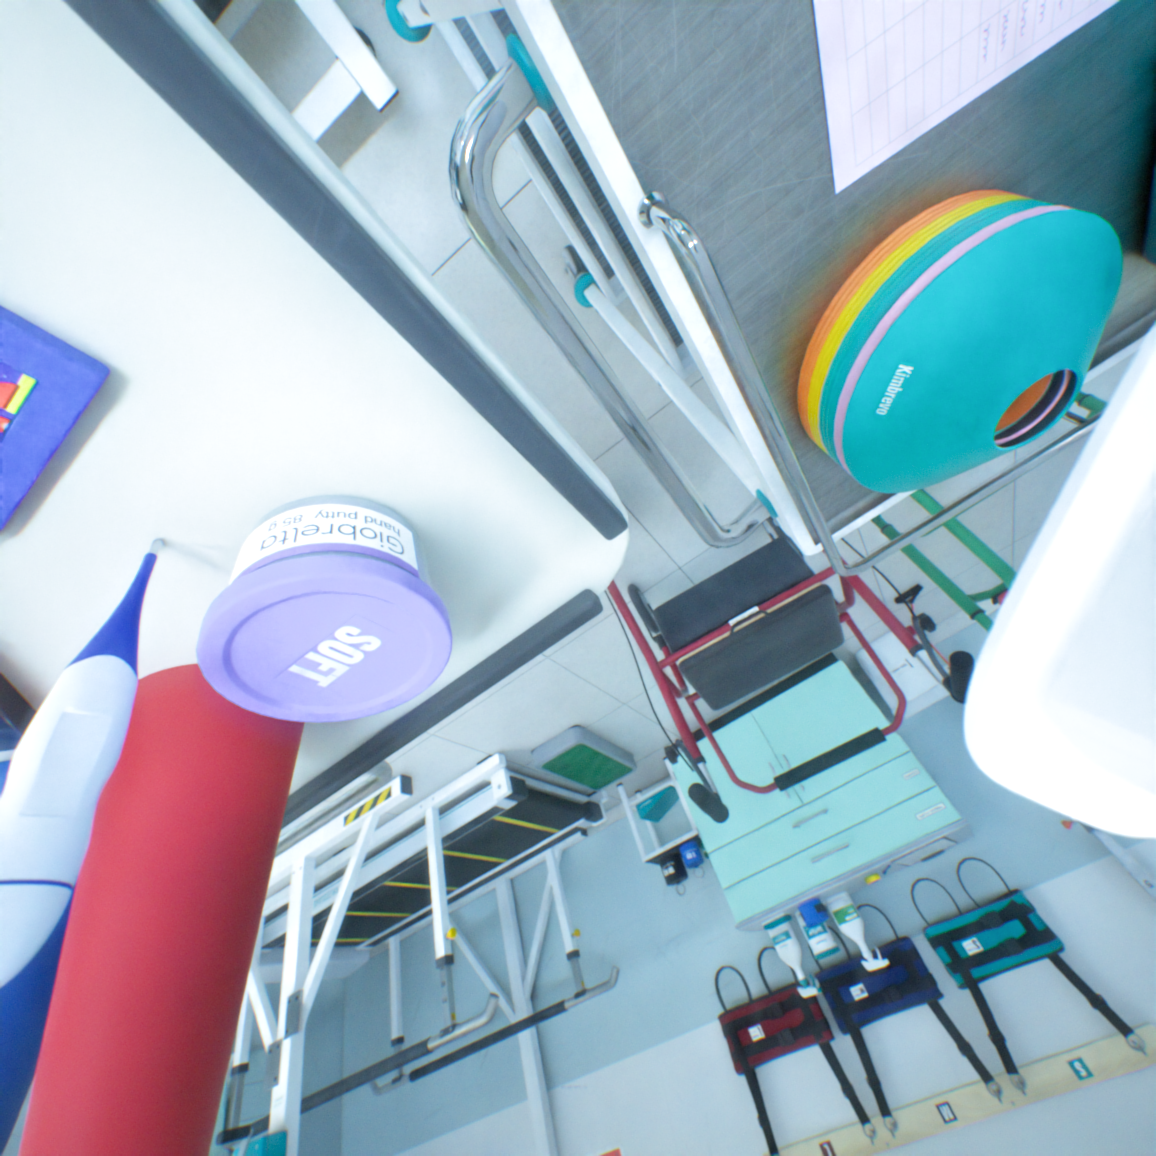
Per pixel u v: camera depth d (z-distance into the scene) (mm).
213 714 217
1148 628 60
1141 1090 1776
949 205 323
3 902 104
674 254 303
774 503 477
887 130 290
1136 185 356
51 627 197
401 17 708
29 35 105
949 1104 1976
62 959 170
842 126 282
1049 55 287
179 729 209
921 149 302
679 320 327
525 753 2488
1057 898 2085
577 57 227
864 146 292
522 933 3218
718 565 1921
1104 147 331
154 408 157
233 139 114
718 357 343
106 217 126
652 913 2869
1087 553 71
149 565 175
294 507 187
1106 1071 1821
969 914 2140
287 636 168
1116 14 283
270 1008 2131
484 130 256
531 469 208
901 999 2120
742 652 1294
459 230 1006
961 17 264
